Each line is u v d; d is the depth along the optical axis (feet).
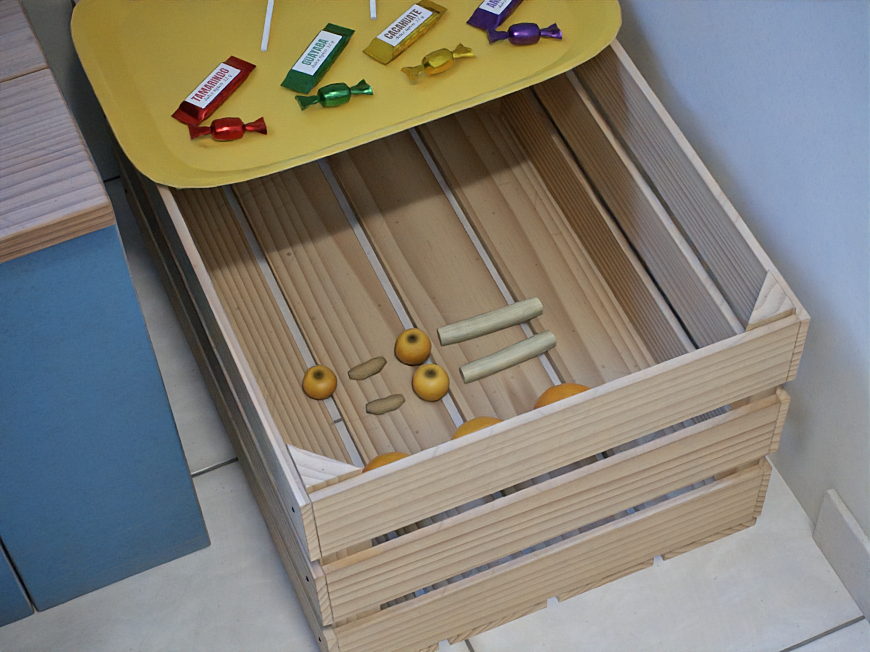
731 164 4.201
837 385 4.099
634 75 4.216
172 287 4.709
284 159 4.103
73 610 4.476
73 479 4.062
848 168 3.651
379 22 4.358
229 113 4.194
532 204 5.158
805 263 4.017
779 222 4.067
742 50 3.916
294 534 3.885
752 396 4.027
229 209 5.181
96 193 3.284
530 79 4.164
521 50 4.287
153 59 4.307
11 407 3.754
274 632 4.423
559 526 4.099
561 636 4.393
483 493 3.819
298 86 4.210
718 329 4.266
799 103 3.751
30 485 4.009
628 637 4.386
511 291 4.987
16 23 3.553
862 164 3.587
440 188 5.204
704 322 4.340
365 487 3.593
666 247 4.406
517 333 4.889
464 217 5.188
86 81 4.972
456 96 4.204
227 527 4.603
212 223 5.152
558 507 4.019
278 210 5.174
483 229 5.109
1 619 4.411
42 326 3.587
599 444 3.856
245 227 5.191
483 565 4.471
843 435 4.171
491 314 4.867
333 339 4.896
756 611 4.417
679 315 4.493
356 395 4.785
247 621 4.443
